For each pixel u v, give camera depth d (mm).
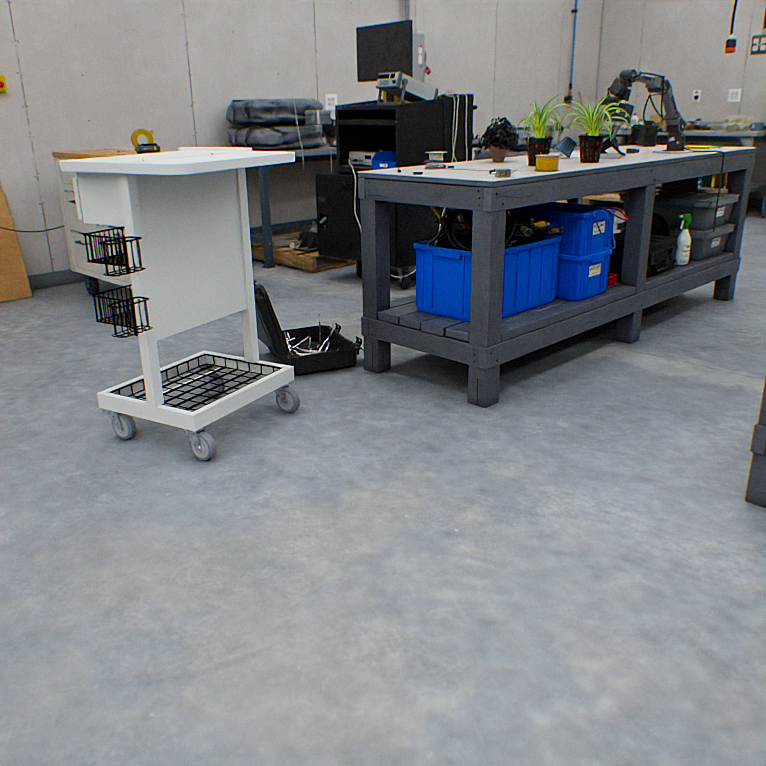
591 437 2738
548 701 1535
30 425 2928
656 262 3889
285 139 5582
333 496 2356
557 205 3650
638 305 3736
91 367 3576
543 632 1735
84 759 1417
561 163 3420
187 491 2402
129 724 1496
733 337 3858
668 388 3191
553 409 2993
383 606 1835
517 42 8092
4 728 1491
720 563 1981
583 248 3337
